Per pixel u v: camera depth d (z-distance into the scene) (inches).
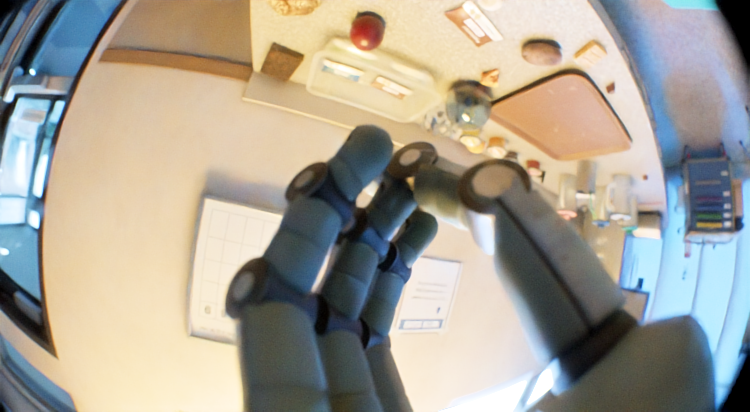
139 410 18.11
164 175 22.11
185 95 22.59
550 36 11.21
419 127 32.05
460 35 14.76
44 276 13.80
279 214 25.97
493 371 39.62
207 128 23.77
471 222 2.12
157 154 21.71
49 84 13.69
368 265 2.58
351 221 2.79
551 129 22.59
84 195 17.75
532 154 30.91
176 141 22.51
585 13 7.73
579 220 49.88
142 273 20.91
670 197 51.28
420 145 2.94
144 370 19.69
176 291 22.42
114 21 16.72
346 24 16.26
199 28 22.32
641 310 27.27
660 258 52.97
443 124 29.23
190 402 21.61
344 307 2.29
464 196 2.10
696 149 30.31
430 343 33.68
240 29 24.29
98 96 17.71
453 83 21.24
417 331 32.72
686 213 34.61
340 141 29.05
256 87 24.97
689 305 31.21
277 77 24.74
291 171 27.15
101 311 18.09
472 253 36.07
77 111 16.38
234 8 23.70
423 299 32.95
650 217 30.05
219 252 24.02
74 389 12.88
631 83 10.22
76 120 16.46
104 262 18.86
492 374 39.59
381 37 15.31
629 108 12.77
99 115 18.11
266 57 20.85
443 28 14.57
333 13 15.13
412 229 3.31
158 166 21.81
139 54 19.40
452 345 35.23
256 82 24.95
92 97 17.28
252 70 25.06
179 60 21.70
